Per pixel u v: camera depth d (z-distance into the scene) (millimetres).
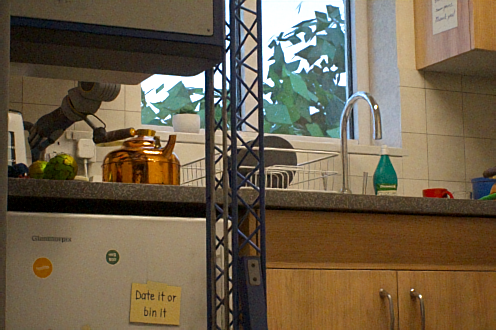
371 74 3795
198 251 2587
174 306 2541
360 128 3762
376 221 2850
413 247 2889
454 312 2918
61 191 2454
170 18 1863
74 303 2441
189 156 3274
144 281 2519
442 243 2931
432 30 3610
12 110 2788
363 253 2820
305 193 2724
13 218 2407
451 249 2941
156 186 2554
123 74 2242
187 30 1873
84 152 3073
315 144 3467
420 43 3667
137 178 2607
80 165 3123
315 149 3465
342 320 2767
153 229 2545
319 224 2775
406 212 2880
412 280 2874
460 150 3710
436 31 3587
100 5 1814
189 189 2589
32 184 2427
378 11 3776
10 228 2401
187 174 3075
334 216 2797
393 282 2848
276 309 2691
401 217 2885
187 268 2569
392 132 3662
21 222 2413
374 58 3783
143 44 1844
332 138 3709
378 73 3756
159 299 2527
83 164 3127
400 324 2840
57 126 2492
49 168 2527
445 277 2920
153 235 2543
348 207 2772
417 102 3660
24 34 1761
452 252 2941
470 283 2953
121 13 1827
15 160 2760
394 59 3673
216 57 1898
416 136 3640
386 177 3445
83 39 1801
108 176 2641
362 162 3535
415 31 3697
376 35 3779
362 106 3778
